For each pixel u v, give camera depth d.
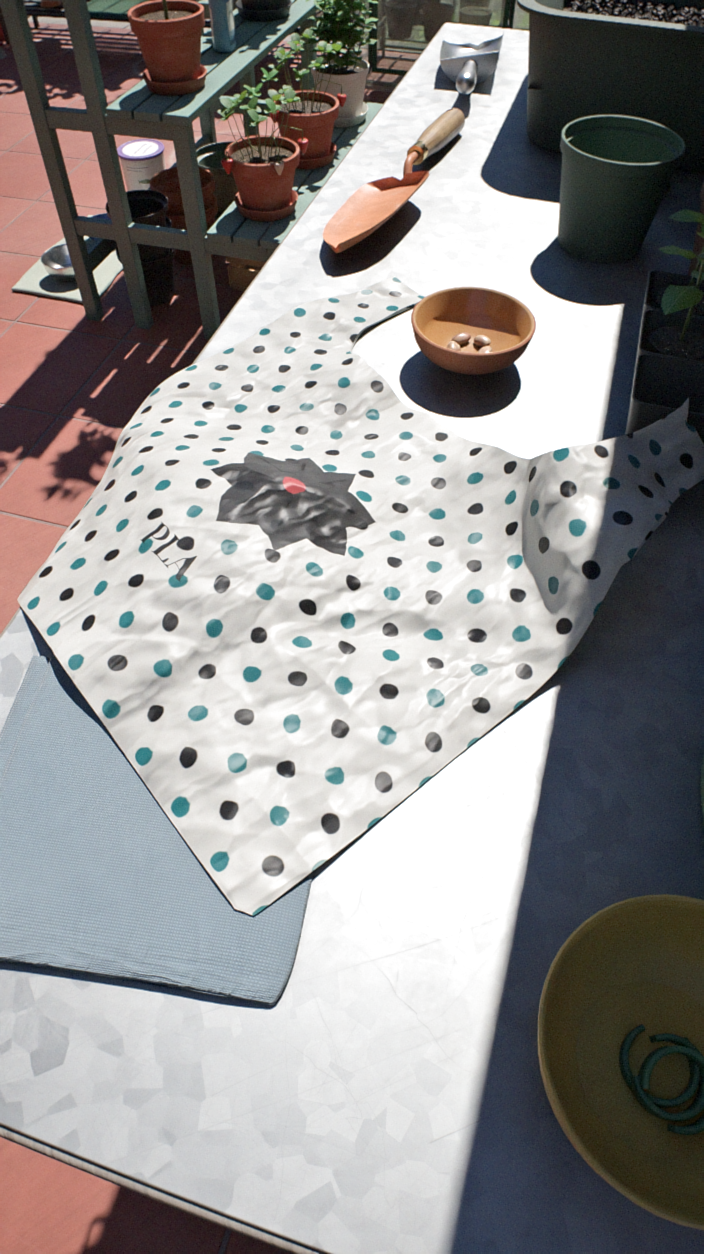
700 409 0.526
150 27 1.586
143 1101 0.305
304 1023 0.322
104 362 2.030
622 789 0.384
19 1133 0.299
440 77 0.952
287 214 1.864
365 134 0.847
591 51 0.727
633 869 0.360
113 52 3.470
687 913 0.311
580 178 0.632
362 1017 0.323
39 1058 0.314
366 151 0.820
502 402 0.564
